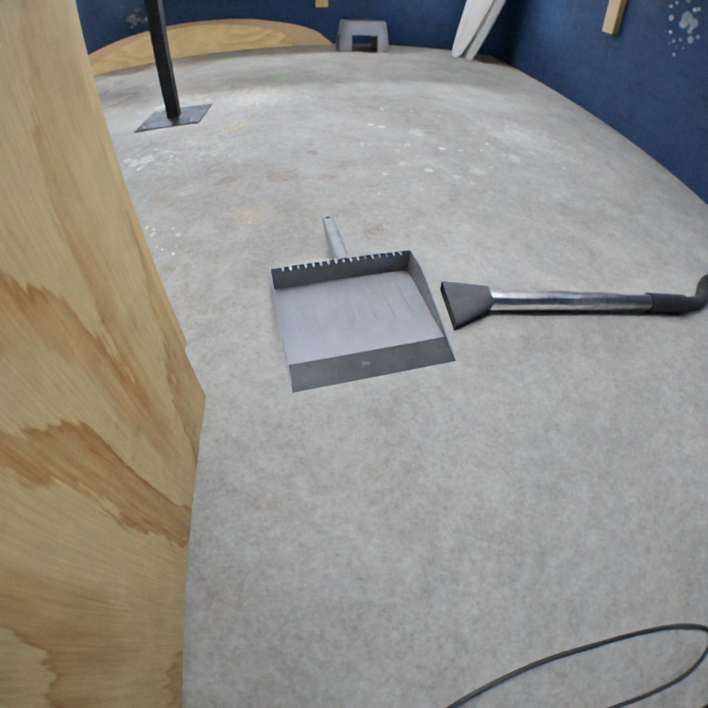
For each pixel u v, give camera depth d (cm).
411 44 250.4
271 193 87.3
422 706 30.5
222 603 36.7
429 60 211.2
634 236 83.6
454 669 32.7
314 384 54.3
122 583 25.0
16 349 16.9
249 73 177.2
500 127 126.1
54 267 20.2
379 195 87.1
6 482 15.2
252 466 46.8
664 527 40.6
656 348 60.0
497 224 81.3
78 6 189.2
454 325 61.7
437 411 52.0
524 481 45.7
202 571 38.7
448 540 41.5
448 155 104.5
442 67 197.2
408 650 34.2
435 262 71.7
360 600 37.5
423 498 44.6
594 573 38.0
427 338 59.4
